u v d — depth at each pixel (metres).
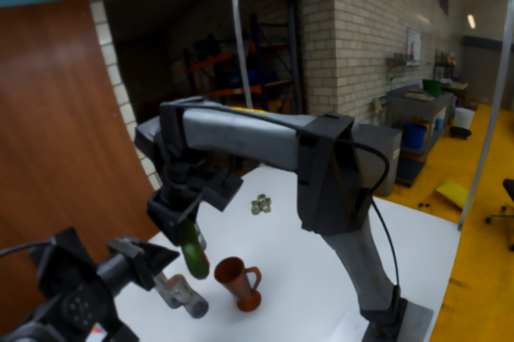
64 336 0.102
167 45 3.004
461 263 1.687
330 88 1.860
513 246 1.726
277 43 1.747
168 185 0.300
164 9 1.840
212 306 0.532
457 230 0.755
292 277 0.621
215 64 1.925
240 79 1.990
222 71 2.645
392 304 0.397
